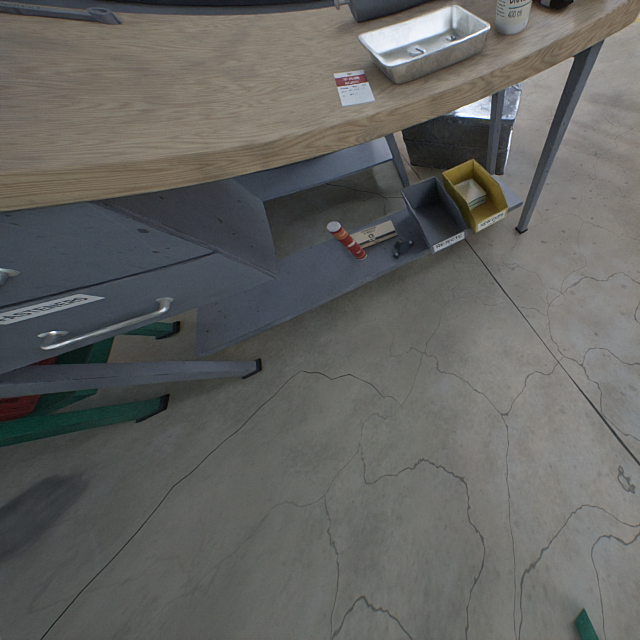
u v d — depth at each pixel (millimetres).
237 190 687
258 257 588
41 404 806
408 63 418
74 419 791
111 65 449
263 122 387
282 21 578
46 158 331
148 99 407
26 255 401
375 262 998
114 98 403
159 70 452
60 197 344
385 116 411
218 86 437
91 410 816
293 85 446
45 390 608
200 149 350
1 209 340
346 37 546
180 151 346
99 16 511
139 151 344
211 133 369
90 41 482
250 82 448
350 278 962
